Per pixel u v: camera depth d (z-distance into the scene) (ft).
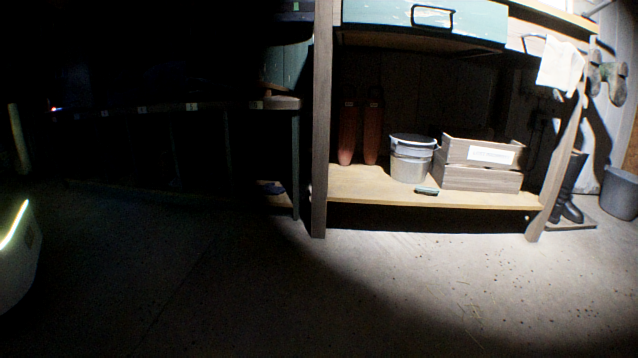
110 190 3.583
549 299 1.656
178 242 2.612
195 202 3.386
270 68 3.724
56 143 3.396
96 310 1.535
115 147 3.529
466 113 3.641
